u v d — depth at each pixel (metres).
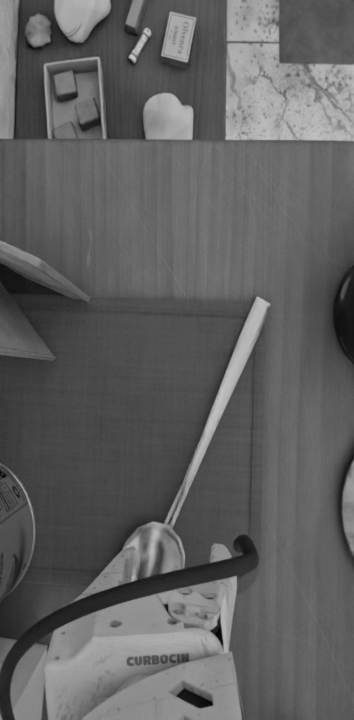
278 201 0.342
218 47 0.726
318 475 0.339
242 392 0.338
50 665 0.191
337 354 0.339
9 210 0.350
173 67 0.729
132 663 0.189
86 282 0.347
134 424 0.341
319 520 0.339
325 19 1.176
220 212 0.344
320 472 0.339
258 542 0.336
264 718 0.339
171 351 0.340
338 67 1.176
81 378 0.342
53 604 0.346
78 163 0.348
